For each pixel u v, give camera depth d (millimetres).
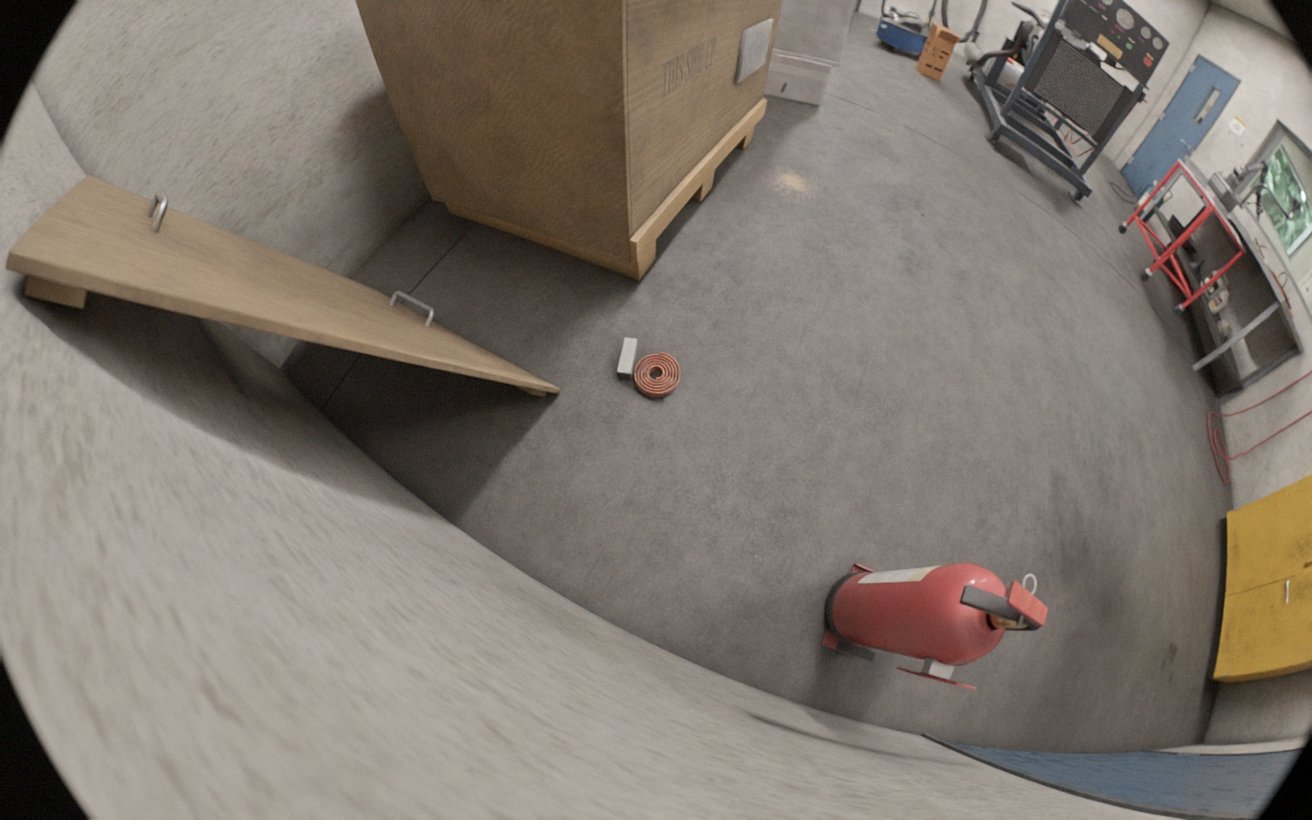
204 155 386
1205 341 1273
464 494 784
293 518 228
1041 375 994
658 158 768
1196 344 1275
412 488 779
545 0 408
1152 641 595
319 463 426
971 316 1061
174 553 80
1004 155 1657
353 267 1014
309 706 86
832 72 1813
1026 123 2122
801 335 983
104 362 89
